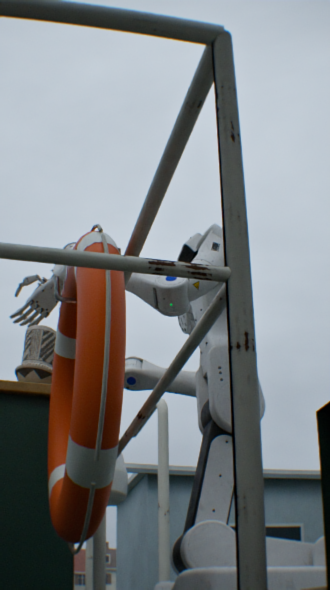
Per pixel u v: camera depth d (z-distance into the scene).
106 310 1.212
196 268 0.815
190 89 1.096
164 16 0.974
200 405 2.218
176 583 1.759
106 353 1.182
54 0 0.942
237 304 0.802
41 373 1.939
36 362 1.954
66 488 1.247
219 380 2.097
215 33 0.985
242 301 0.804
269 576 1.723
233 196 0.864
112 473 1.233
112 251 1.343
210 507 1.963
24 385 1.878
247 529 0.695
